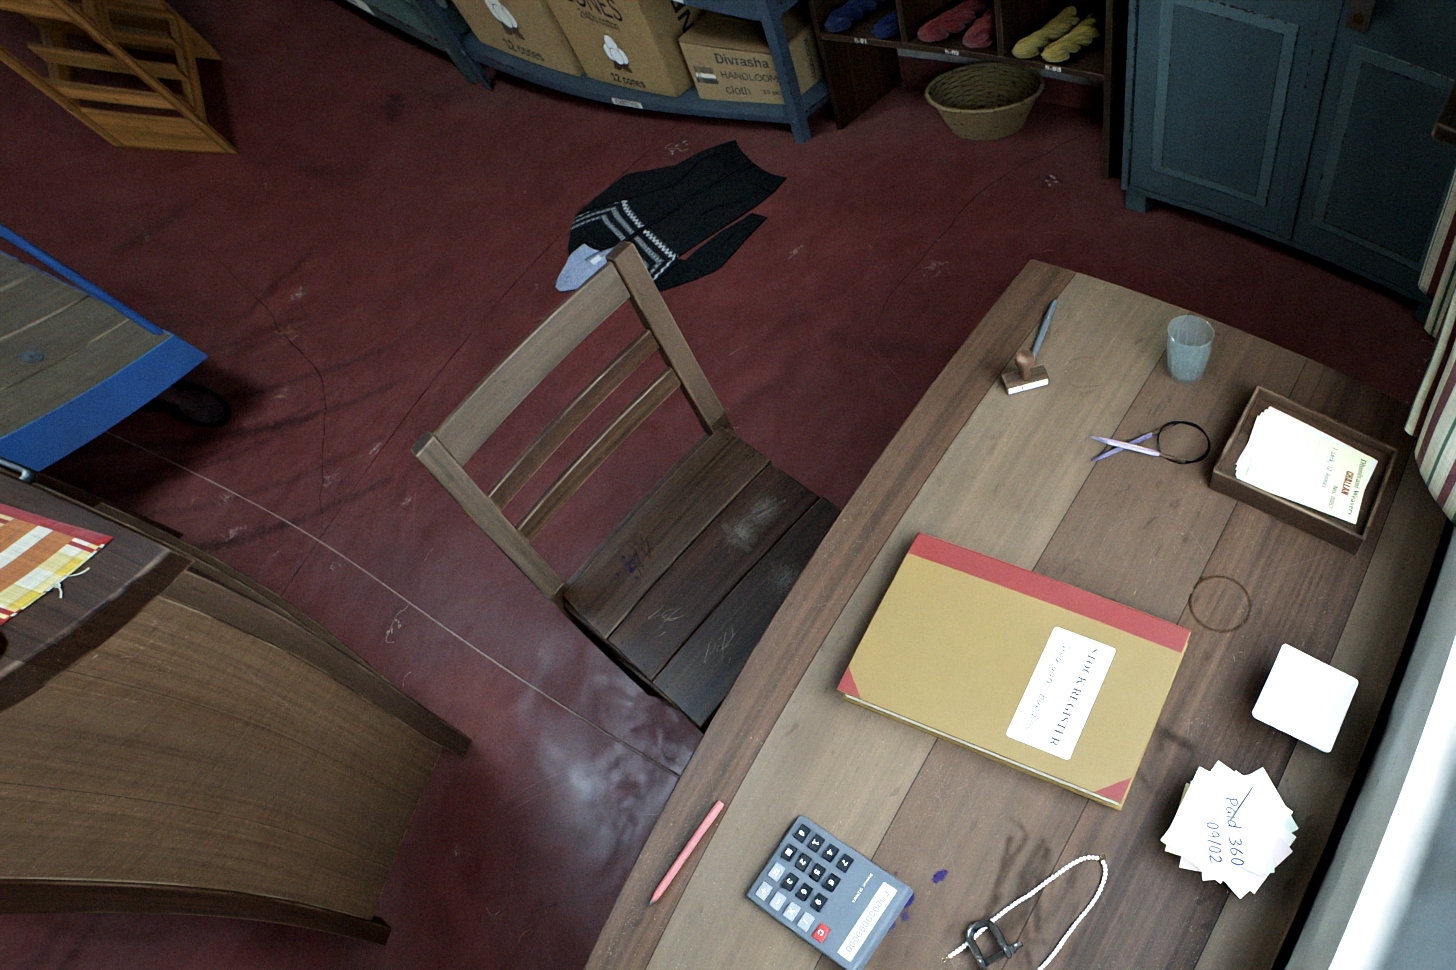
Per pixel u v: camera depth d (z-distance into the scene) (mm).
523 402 2088
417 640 1897
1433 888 781
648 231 2258
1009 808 997
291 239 2346
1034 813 996
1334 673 983
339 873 1482
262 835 1256
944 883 976
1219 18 1457
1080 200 2230
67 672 956
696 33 2118
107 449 2097
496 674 1866
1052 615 1022
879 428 2011
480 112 2526
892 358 2068
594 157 2423
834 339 2090
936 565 1039
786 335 2100
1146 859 982
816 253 2187
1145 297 1187
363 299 2269
